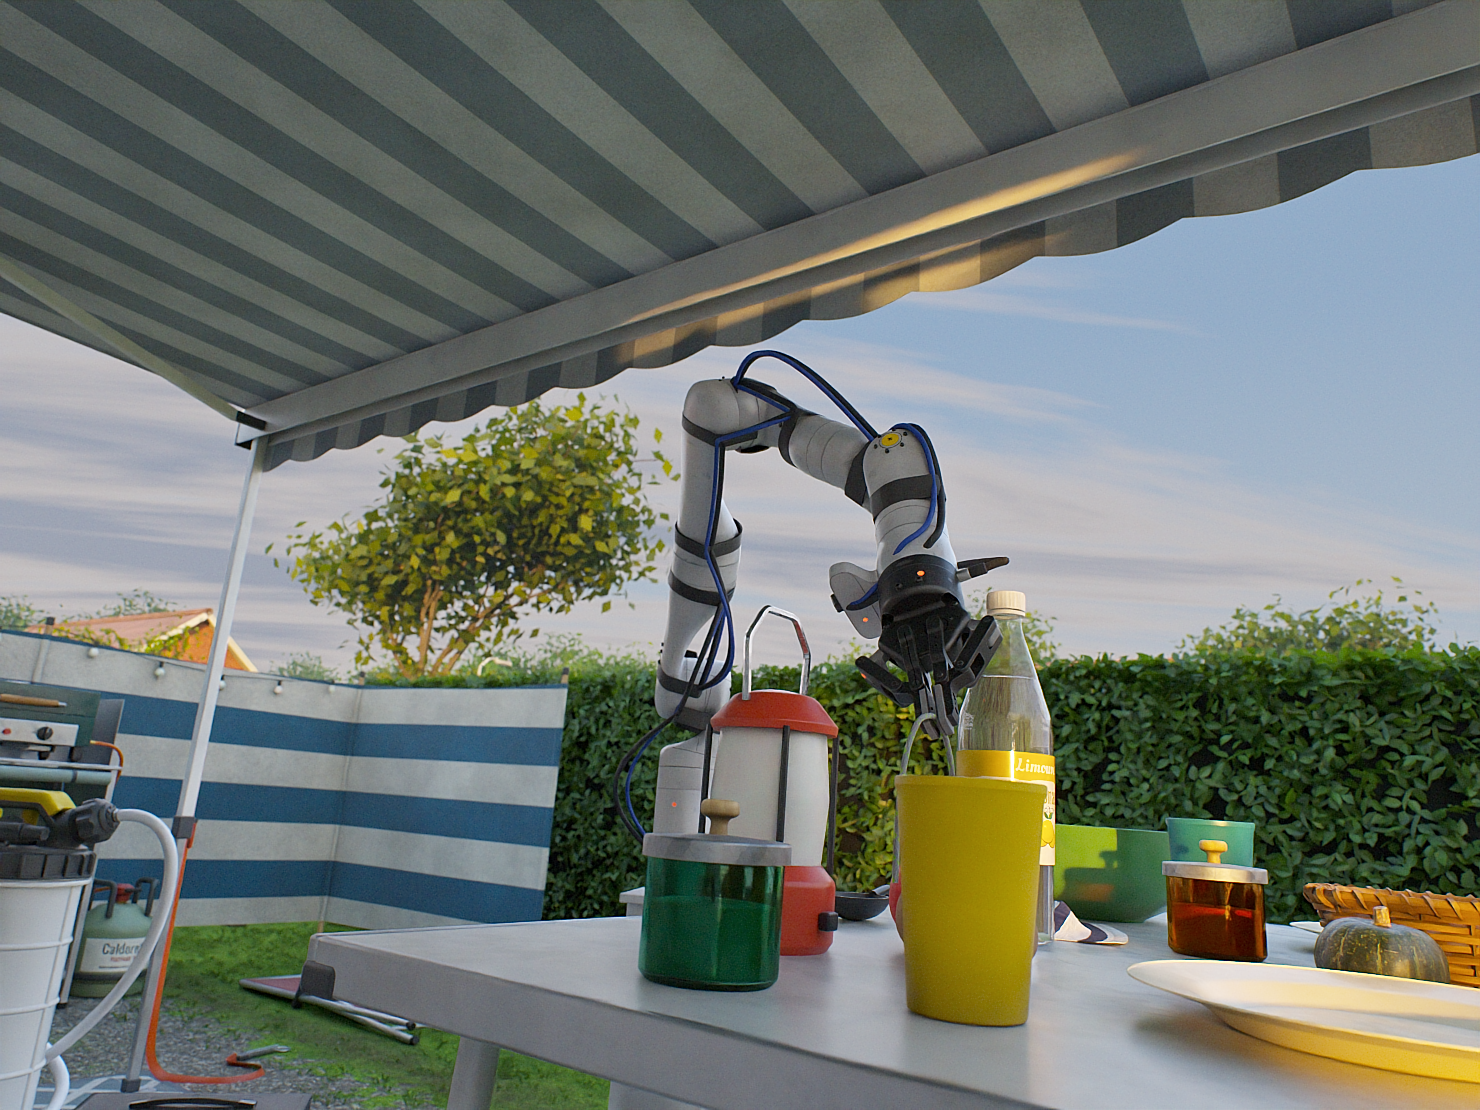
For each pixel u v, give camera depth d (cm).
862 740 411.8
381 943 57.6
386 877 474.2
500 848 439.8
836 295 181.5
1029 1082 36.6
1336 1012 55.7
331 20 143.5
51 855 208.2
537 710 448.5
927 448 98.7
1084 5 131.2
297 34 146.5
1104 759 353.3
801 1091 38.1
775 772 67.9
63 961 213.0
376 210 189.9
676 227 188.0
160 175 184.5
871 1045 40.7
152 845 431.5
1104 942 85.5
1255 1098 36.7
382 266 210.1
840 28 137.8
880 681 83.7
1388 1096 38.6
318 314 234.4
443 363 242.3
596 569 2210.3
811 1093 37.8
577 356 221.4
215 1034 316.3
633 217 185.6
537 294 217.5
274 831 473.6
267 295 227.1
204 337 252.0
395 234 197.5
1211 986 55.6
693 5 135.8
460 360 238.3
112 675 424.0
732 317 195.9
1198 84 143.7
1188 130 143.0
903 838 50.3
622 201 180.8
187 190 188.4
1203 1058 43.0
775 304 190.0
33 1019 204.4
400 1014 52.3
